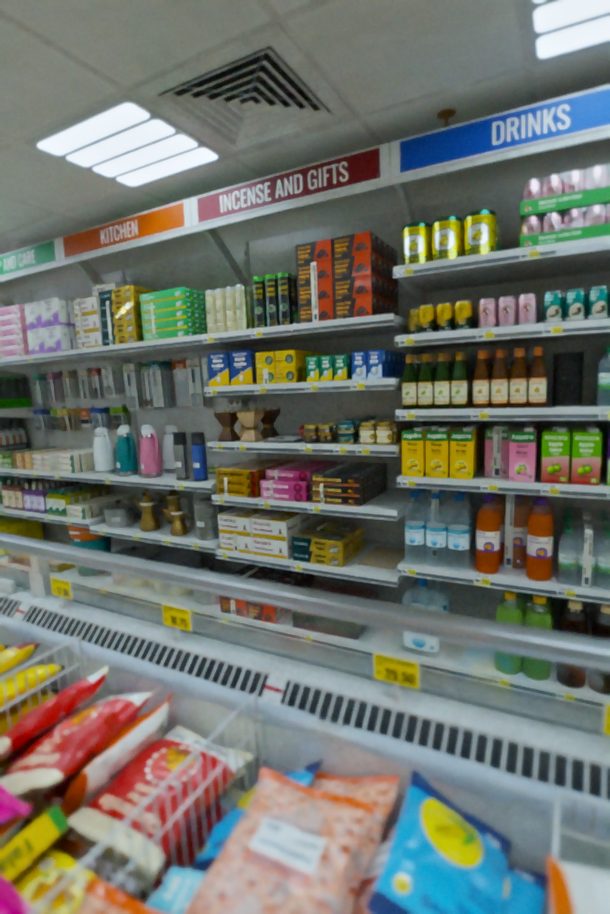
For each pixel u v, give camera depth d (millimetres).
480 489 1918
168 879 697
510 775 788
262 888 627
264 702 1007
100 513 3216
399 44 1445
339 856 678
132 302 2657
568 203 1652
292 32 1375
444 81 1637
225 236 2874
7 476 3742
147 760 947
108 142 1932
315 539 2335
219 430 3050
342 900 633
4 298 3518
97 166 2134
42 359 3059
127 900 607
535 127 1636
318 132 1952
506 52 1492
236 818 851
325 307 2133
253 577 2658
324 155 2154
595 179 1608
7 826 778
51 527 4028
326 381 2161
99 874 742
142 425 3357
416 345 2103
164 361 3063
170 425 2962
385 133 1980
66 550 1396
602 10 1304
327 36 1400
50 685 1307
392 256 2253
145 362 3258
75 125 1795
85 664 1254
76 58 1434
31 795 959
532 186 1699
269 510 2626
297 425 2783
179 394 3072
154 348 2600
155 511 3267
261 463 2679
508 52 1492
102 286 2946
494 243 1818
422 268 1895
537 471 2063
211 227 2317
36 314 3059
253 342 2624
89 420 3489
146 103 1683
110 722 940
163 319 2573
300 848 686
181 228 2393
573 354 1722
